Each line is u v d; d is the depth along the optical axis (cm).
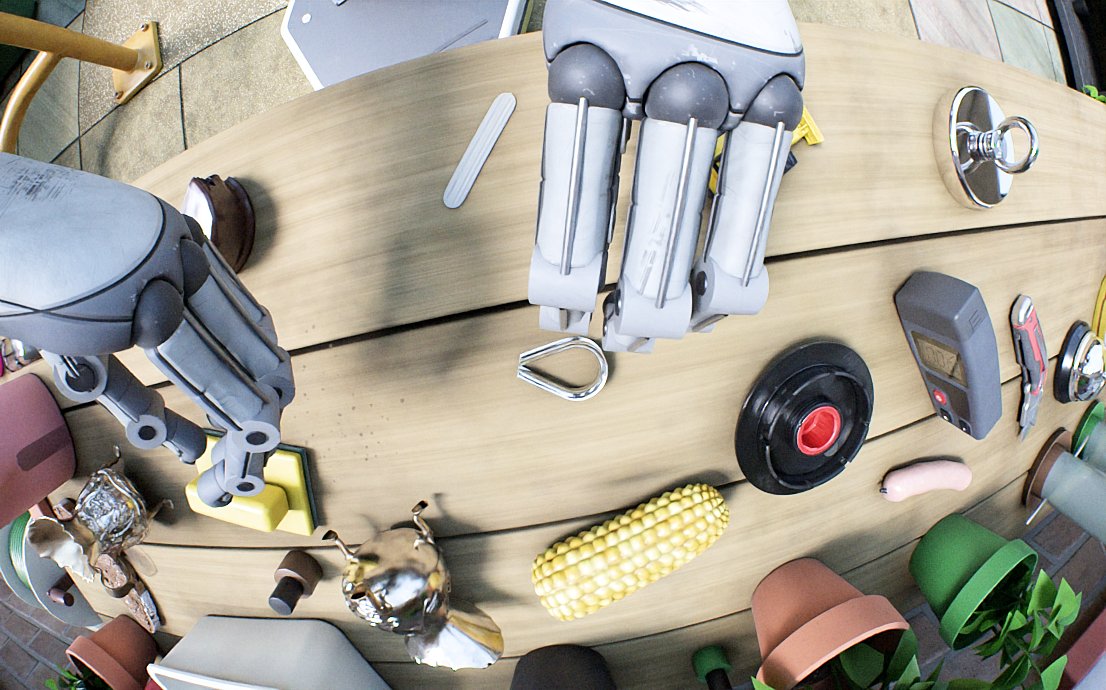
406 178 20.4
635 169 9.6
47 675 25.0
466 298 22.2
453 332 22.7
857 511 28.0
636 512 24.0
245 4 83.9
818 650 19.3
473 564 27.0
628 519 23.9
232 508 20.5
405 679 31.0
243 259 20.5
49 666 27.2
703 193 9.7
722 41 7.4
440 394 23.6
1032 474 29.2
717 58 7.5
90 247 6.1
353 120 19.3
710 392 24.3
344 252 21.2
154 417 12.0
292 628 26.9
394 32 70.8
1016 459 29.1
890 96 19.8
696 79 7.6
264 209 20.2
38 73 48.0
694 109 7.9
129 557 27.0
